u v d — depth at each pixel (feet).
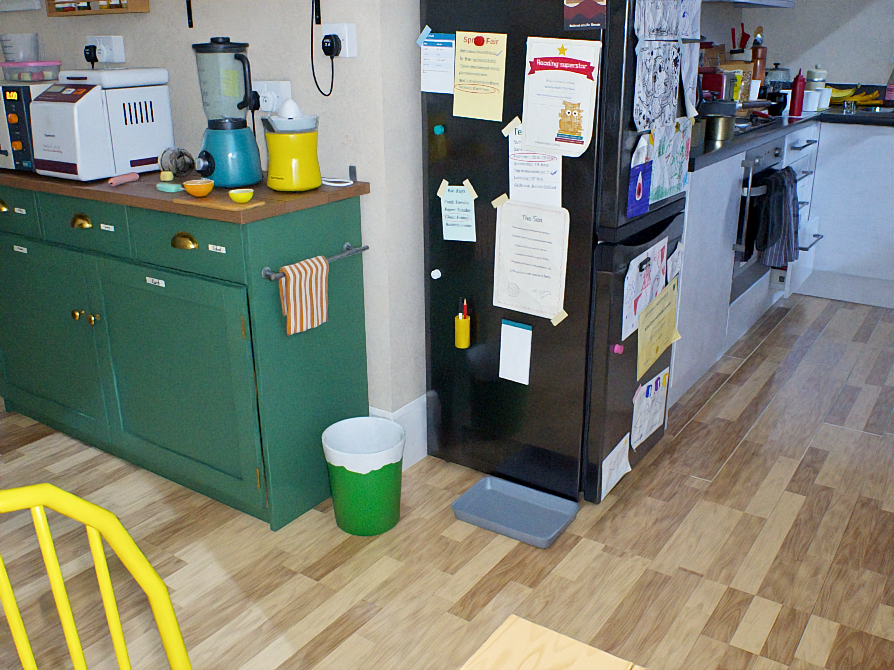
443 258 7.677
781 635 6.047
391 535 7.331
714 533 7.312
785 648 5.916
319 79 7.469
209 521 7.546
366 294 7.900
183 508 7.754
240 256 6.575
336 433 7.491
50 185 7.659
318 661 5.847
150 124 7.901
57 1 9.005
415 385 8.407
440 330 7.943
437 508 7.744
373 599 6.497
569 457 7.524
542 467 7.729
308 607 6.407
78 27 9.210
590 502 7.549
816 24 14.340
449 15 6.911
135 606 6.409
